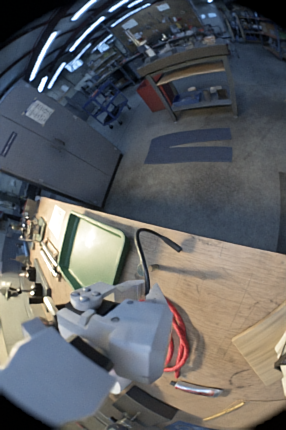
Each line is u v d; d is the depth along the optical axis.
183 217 1.178
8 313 0.336
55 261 0.427
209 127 1.231
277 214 0.751
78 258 0.375
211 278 0.185
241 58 1.091
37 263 0.632
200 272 0.196
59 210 0.569
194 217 1.124
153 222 1.330
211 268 0.189
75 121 1.110
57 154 1.075
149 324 0.052
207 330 0.160
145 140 1.722
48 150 0.978
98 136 1.429
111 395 0.180
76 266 0.374
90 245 0.352
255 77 0.929
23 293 0.583
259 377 0.066
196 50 0.452
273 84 0.756
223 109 1.173
